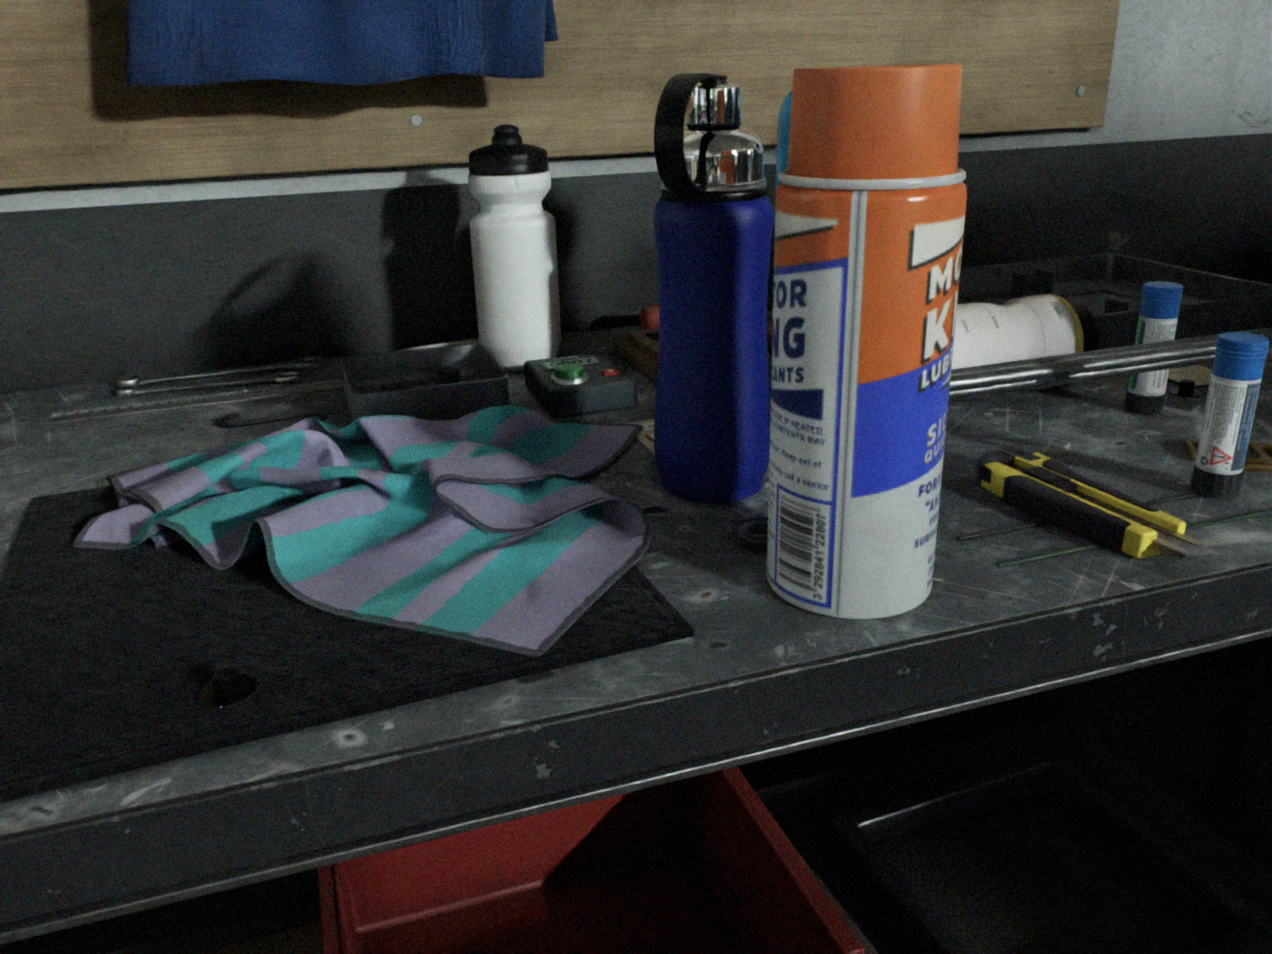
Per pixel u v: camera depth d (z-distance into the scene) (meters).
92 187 0.894
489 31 0.858
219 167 0.902
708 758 0.459
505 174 0.842
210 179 0.921
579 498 0.590
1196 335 0.942
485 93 0.951
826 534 0.477
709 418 0.602
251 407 0.837
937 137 0.419
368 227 0.978
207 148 0.894
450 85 0.940
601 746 0.438
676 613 0.493
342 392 0.869
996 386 0.659
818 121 0.424
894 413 0.451
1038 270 1.106
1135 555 0.538
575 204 1.033
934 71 0.409
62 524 0.615
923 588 0.497
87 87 0.851
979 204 1.181
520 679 0.450
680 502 0.628
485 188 0.850
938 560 0.545
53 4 0.825
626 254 1.068
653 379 0.868
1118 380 0.835
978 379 0.645
